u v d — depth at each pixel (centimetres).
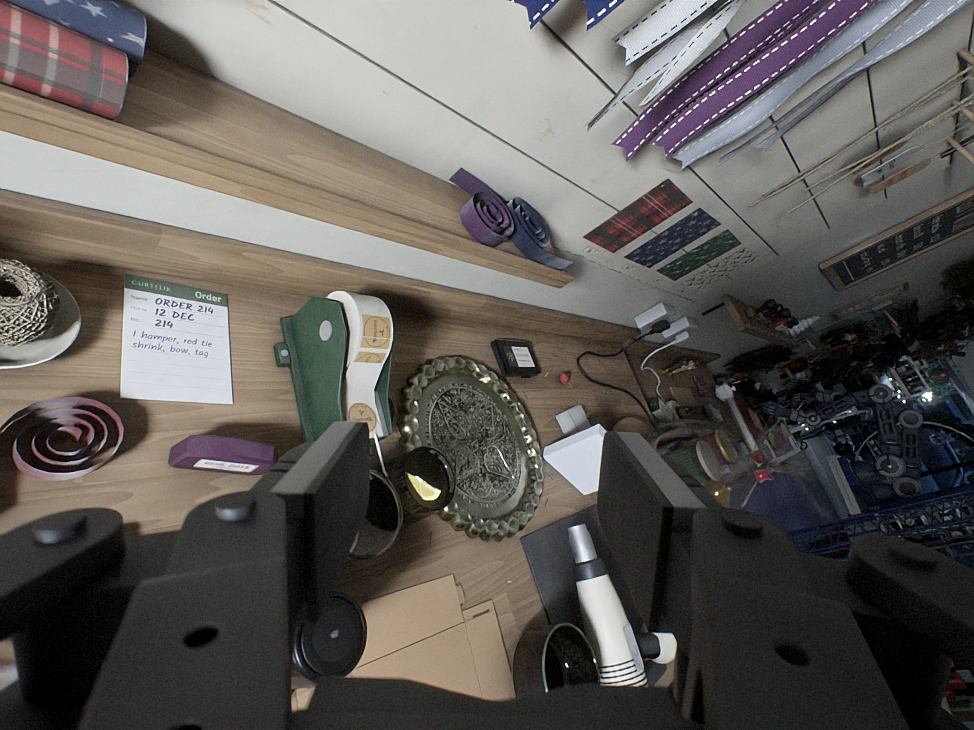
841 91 65.2
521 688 62.6
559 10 42.2
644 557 8.3
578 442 89.0
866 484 252.0
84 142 29.0
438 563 66.4
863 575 6.2
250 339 61.6
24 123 27.0
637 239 86.7
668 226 85.7
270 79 39.9
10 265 41.3
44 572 5.3
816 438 684.7
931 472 655.9
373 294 76.0
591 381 122.1
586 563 80.4
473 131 51.8
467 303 89.2
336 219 41.9
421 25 39.7
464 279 85.0
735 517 6.8
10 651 29.5
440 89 45.8
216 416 54.4
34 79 25.9
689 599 6.9
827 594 6.3
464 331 94.3
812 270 145.2
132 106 31.8
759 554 6.2
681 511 7.6
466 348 92.3
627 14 44.6
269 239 60.5
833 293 180.7
